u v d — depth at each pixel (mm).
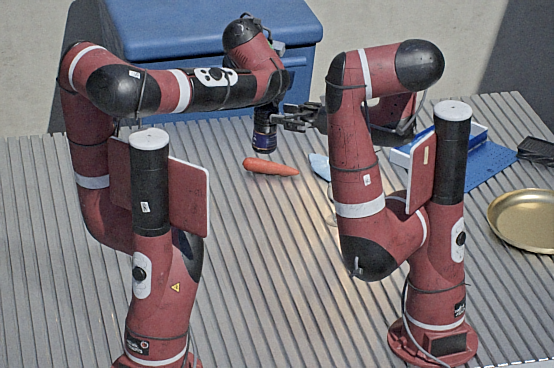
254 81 3003
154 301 3022
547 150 4061
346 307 3427
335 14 5302
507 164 4036
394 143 3280
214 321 3389
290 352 3270
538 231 3729
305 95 4465
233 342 3299
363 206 2953
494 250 3666
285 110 3459
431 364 3223
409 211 3027
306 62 4395
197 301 3439
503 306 3452
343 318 3391
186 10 4417
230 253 3622
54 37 5089
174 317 3045
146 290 3011
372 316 3397
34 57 5109
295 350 3277
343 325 3384
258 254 3622
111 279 3512
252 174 3992
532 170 4014
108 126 3011
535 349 3295
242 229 3721
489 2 5428
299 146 4128
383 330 3349
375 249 2996
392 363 3251
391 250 3017
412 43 2863
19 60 5102
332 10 5291
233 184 3933
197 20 4353
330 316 3394
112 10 4419
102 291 3467
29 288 3473
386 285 3510
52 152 4057
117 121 3054
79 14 5067
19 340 3312
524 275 3567
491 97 4418
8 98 5165
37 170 3968
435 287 3176
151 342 3060
